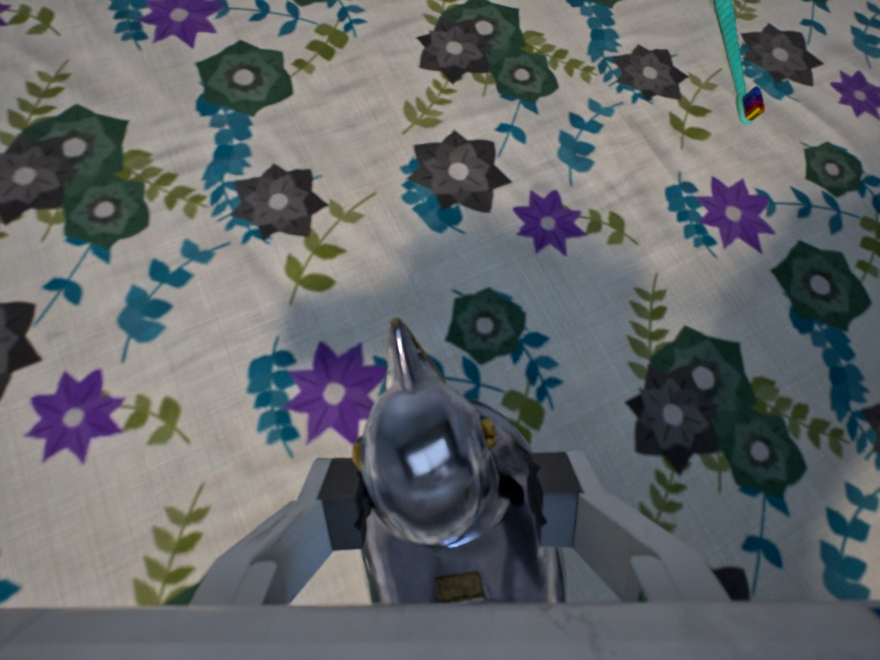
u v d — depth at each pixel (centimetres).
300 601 20.7
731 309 27.3
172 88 28.3
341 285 25.4
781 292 27.9
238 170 27.0
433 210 27.4
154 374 23.1
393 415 7.5
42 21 29.0
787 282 28.2
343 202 27.0
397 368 7.8
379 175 27.8
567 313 26.2
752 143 31.3
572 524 9.6
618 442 24.2
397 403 7.7
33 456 21.5
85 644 5.9
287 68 29.6
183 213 25.9
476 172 28.5
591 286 26.9
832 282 28.5
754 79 33.2
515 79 31.1
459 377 24.5
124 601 20.1
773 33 34.8
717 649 5.4
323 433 23.0
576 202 28.5
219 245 25.5
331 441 22.9
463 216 27.5
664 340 26.2
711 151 30.8
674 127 31.1
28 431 21.8
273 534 8.5
